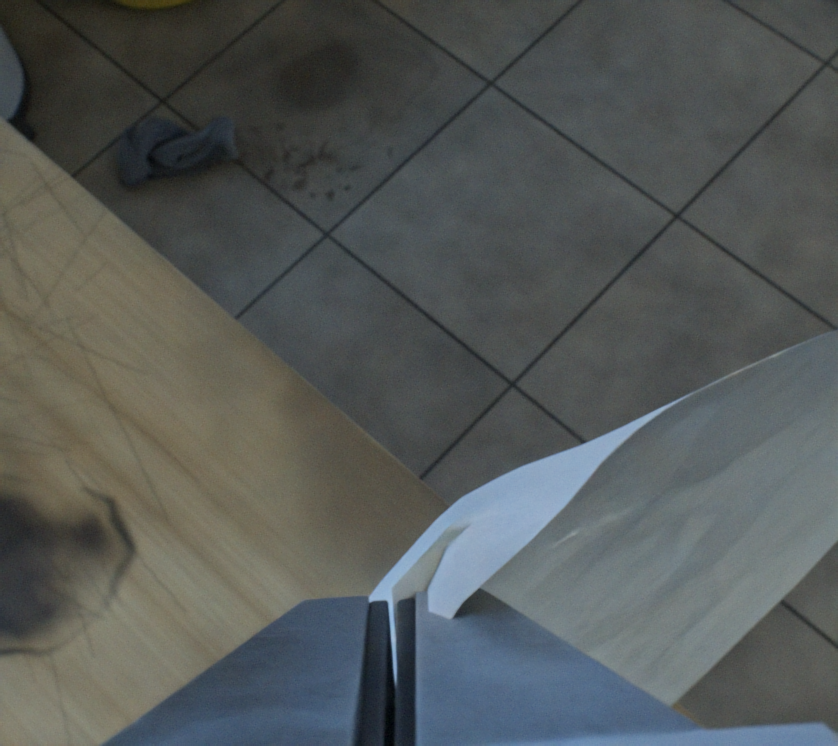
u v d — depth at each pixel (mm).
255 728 97
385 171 1678
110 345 566
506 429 1515
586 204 1640
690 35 1744
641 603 286
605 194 1645
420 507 527
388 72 1745
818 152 1655
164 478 538
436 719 96
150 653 507
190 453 543
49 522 533
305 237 1641
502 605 122
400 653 115
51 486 540
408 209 1651
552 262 1607
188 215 1664
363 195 1664
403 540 522
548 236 1623
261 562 521
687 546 269
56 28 1806
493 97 1718
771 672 1380
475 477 1491
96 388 558
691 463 203
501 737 92
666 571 276
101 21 1808
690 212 1627
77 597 519
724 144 1668
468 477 1492
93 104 1748
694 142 1671
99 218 595
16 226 595
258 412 549
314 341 1577
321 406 549
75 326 571
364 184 1671
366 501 529
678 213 1628
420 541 144
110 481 539
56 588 520
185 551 524
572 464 129
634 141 1677
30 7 1825
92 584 521
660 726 92
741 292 1575
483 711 97
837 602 1409
